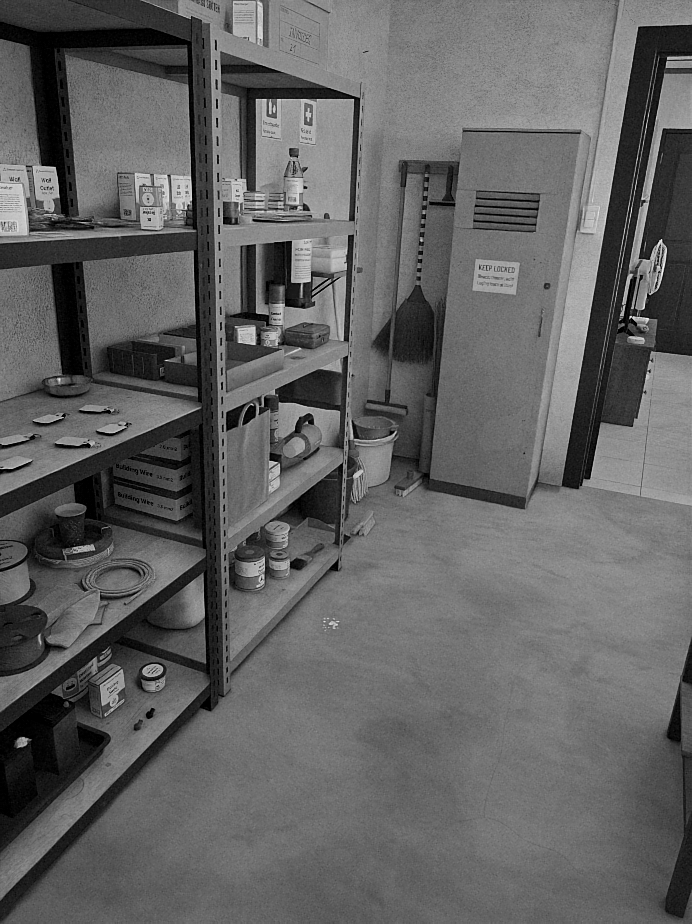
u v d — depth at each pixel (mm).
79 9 1391
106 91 1870
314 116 2929
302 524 3168
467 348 3400
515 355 3321
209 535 1899
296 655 2360
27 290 1752
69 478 1379
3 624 1461
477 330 3354
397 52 3481
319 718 2086
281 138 2721
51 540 1912
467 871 1639
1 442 1441
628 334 4988
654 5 3024
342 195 3317
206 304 1692
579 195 3264
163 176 1860
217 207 1661
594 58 3169
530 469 3467
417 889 1591
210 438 1816
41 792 1663
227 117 2380
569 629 2576
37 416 1633
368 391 4117
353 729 2051
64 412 1670
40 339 1818
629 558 3109
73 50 1665
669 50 3077
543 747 2019
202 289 1666
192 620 2278
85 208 1877
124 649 2186
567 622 2618
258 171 2617
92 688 1877
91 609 1606
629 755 2005
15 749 1564
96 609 1616
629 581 2921
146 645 2217
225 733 2012
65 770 1728
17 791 1589
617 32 3096
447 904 1561
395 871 1630
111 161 1932
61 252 1258
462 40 3353
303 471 2502
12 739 1595
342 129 3191
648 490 3851
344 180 3307
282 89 2391
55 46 1639
